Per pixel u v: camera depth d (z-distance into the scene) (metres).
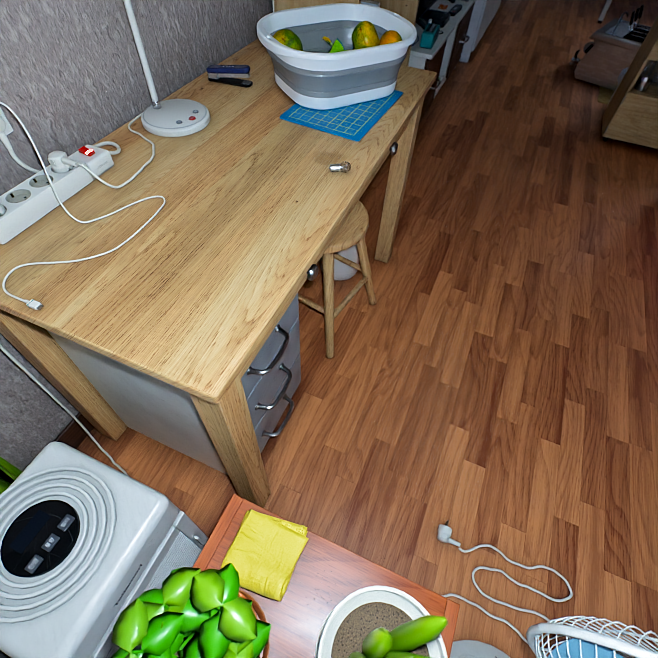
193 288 0.679
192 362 0.592
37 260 0.704
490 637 1.001
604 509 1.193
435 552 1.109
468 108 2.695
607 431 1.342
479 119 2.608
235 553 0.573
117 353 0.597
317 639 0.525
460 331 1.570
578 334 1.582
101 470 0.734
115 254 0.720
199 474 1.211
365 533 1.131
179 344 0.611
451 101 2.747
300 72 0.984
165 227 0.768
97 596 0.621
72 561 0.643
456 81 2.943
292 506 1.166
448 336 1.553
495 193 2.127
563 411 1.380
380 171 2.211
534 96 2.841
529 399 1.403
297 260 0.728
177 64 1.108
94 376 1.011
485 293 1.695
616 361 1.512
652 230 1.988
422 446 1.288
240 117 1.031
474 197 2.099
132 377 0.889
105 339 0.611
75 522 0.670
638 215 2.057
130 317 0.638
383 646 0.329
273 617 0.553
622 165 2.338
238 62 1.233
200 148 0.938
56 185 0.775
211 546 0.602
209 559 0.592
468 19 2.773
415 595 0.574
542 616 1.026
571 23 3.809
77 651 0.597
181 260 0.717
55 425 1.144
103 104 0.946
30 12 0.749
